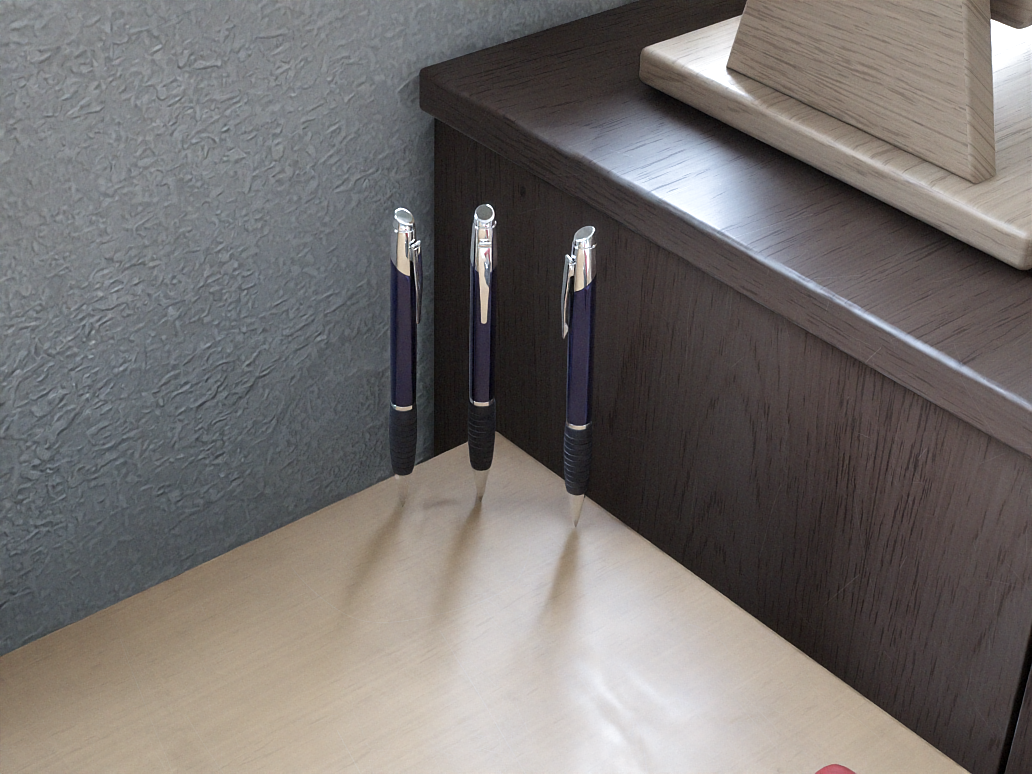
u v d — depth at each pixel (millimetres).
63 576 881
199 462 906
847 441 740
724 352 780
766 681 686
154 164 808
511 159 833
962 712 742
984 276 718
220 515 932
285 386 921
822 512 767
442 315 943
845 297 703
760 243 735
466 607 716
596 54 884
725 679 686
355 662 688
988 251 721
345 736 656
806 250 732
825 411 744
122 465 874
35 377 818
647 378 828
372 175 895
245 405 909
